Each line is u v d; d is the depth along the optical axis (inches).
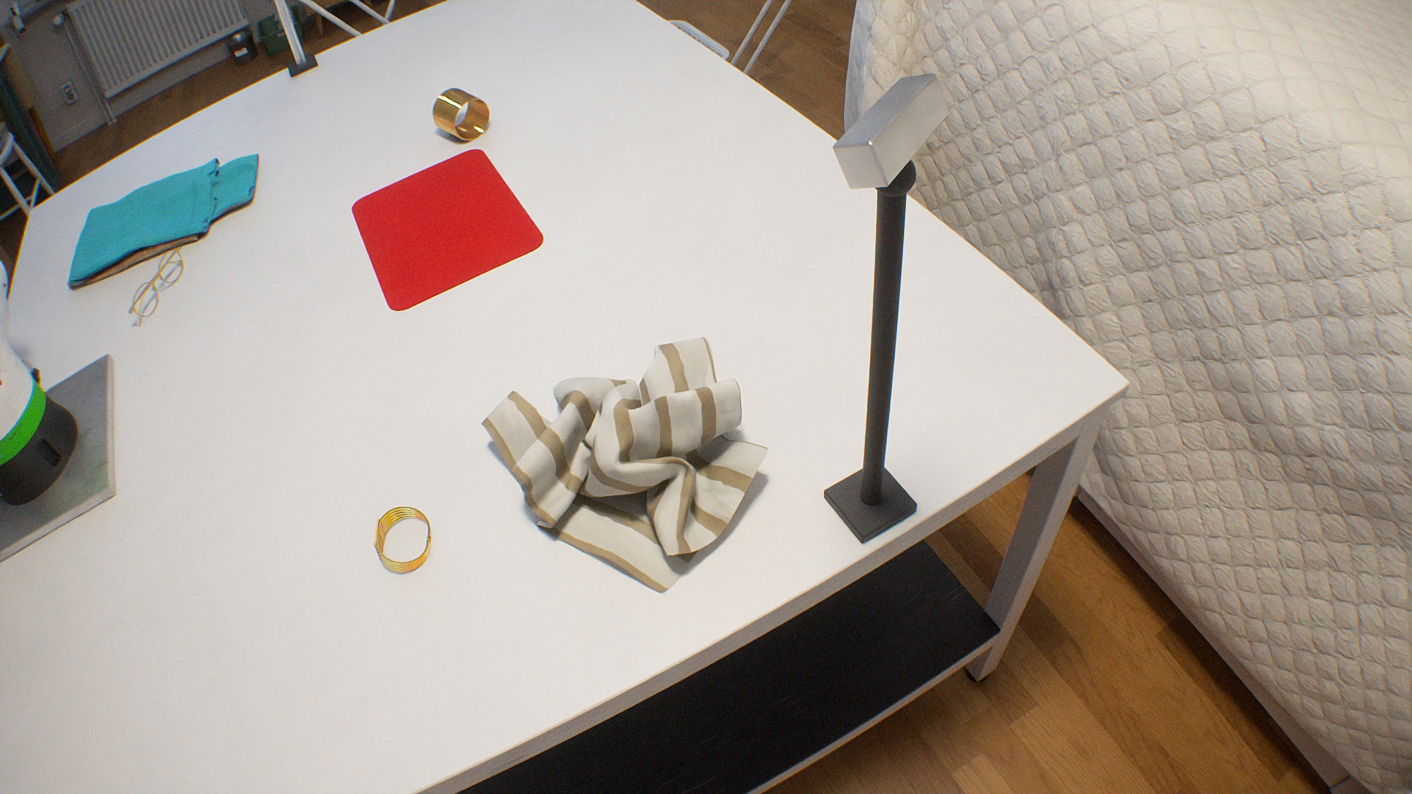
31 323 43.12
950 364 33.81
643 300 37.79
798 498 30.43
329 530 31.14
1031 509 39.54
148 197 48.37
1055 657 55.01
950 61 49.27
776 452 31.83
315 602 29.04
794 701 46.23
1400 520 30.98
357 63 58.63
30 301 44.80
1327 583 36.90
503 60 55.10
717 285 37.98
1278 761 46.58
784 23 118.55
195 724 25.73
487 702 26.21
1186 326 41.29
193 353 38.89
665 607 28.09
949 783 50.23
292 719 25.93
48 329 42.35
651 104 48.80
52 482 33.06
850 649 47.98
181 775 24.35
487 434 33.63
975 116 49.75
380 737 25.48
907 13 50.20
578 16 58.58
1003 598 45.84
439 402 34.99
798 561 28.78
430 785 24.37
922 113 18.61
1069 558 59.94
